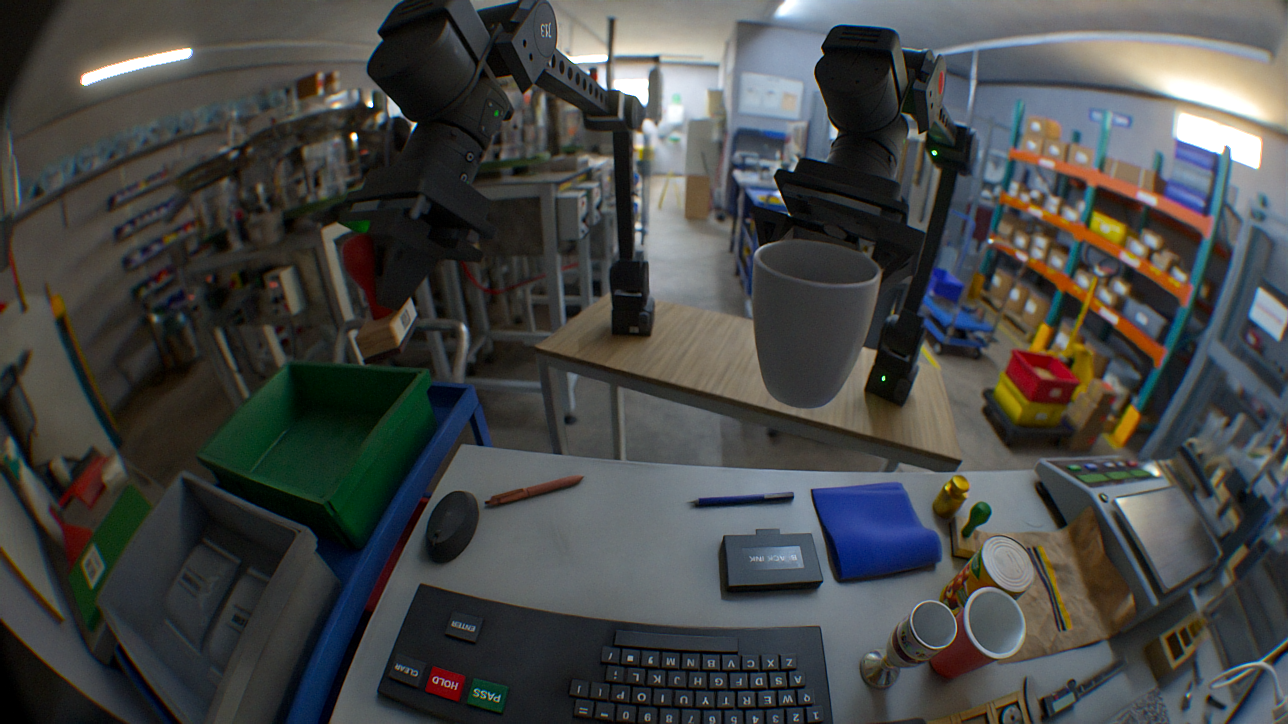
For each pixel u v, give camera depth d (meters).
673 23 4.767
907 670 0.333
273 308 1.166
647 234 4.875
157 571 0.240
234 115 0.839
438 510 0.448
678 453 1.880
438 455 0.579
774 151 5.534
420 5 0.147
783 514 0.516
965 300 3.945
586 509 0.510
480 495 0.512
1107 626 0.300
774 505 0.528
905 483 0.560
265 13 1.350
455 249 0.226
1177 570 0.245
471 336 2.690
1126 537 0.332
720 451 1.902
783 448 1.932
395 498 0.477
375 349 0.211
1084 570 0.383
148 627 0.187
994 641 0.298
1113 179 1.799
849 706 0.309
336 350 0.720
